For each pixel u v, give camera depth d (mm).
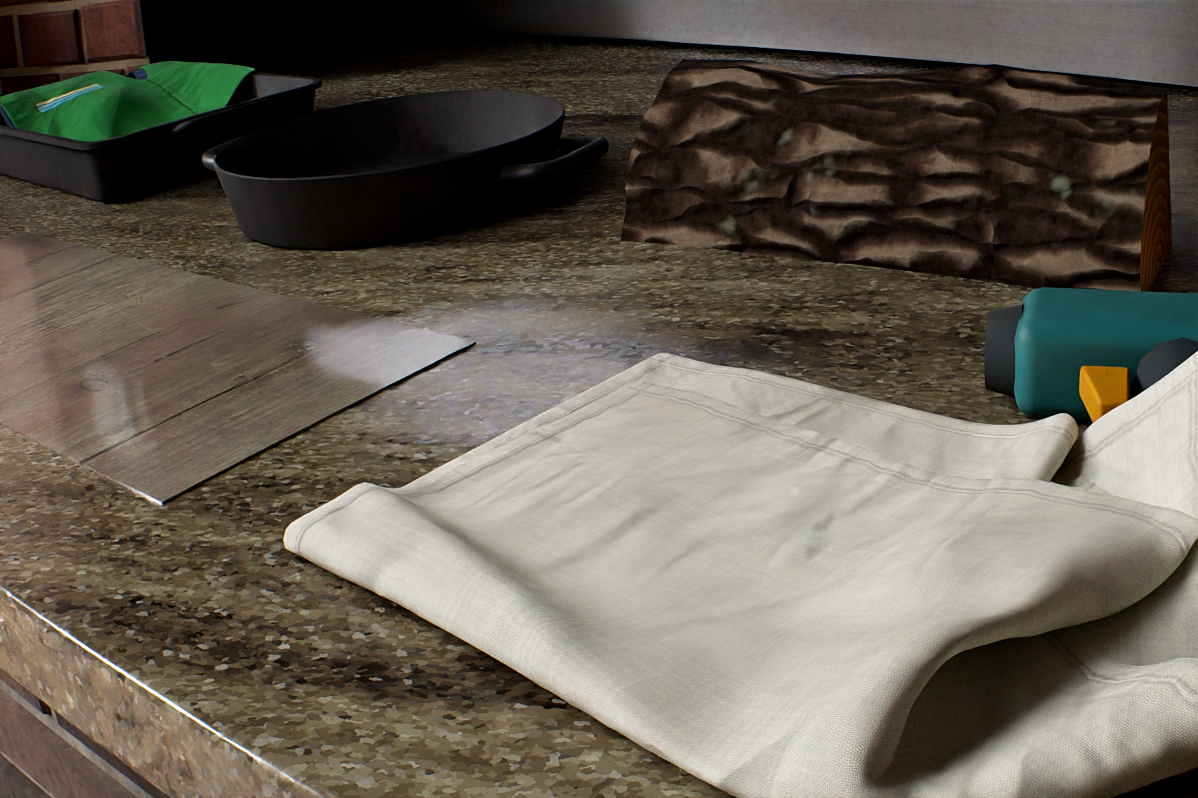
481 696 358
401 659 372
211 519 444
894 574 388
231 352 590
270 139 852
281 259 726
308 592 403
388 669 367
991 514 427
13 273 715
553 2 1427
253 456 491
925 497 455
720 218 724
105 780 485
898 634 354
